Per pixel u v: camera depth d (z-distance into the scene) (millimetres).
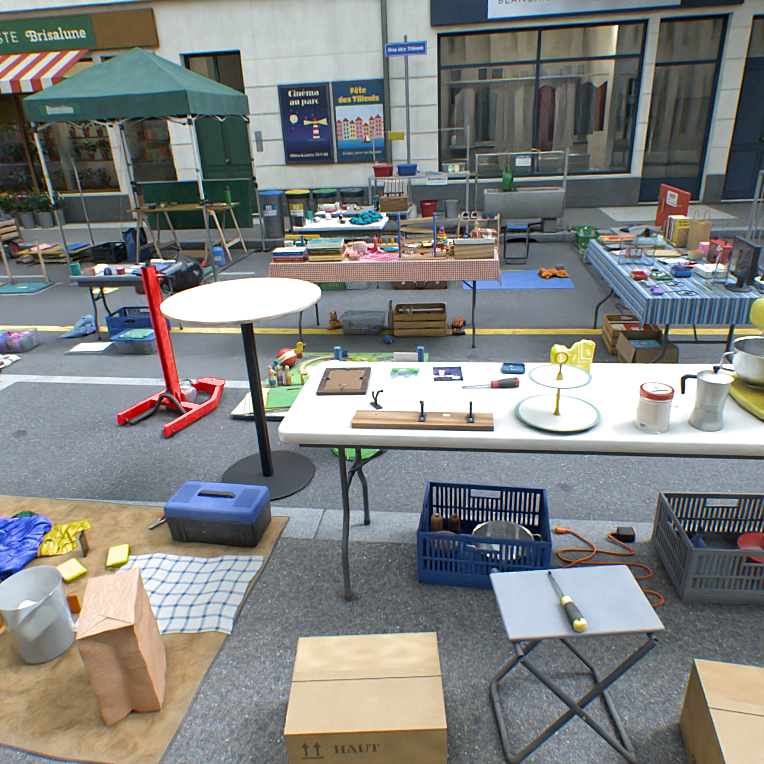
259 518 2504
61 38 10797
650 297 3431
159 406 3996
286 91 10703
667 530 2259
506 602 1538
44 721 1797
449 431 1817
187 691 1868
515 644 1438
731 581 2063
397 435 1816
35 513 2761
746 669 1563
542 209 8584
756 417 1810
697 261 4172
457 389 2096
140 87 6697
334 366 2347
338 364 2365
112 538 2596
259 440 3124
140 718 1791
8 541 2549
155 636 1896
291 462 3335
